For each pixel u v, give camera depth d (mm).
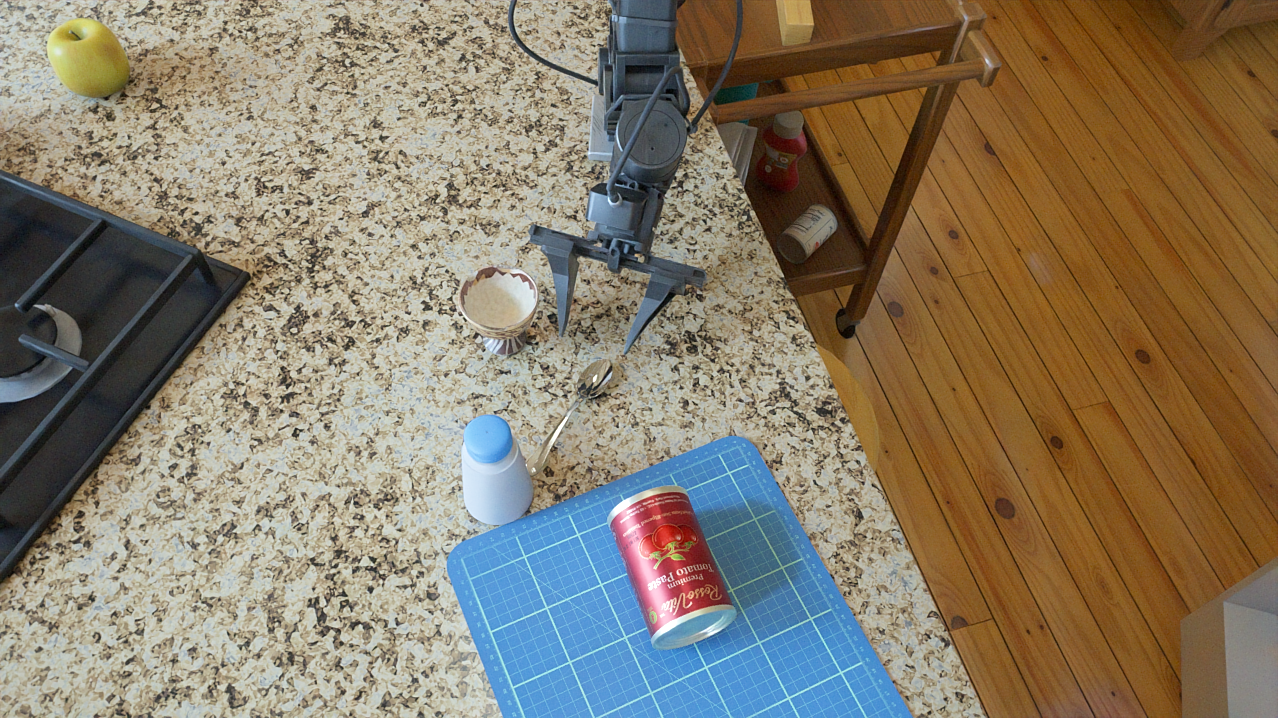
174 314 990
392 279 1036
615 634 854
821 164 2060
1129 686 1788
